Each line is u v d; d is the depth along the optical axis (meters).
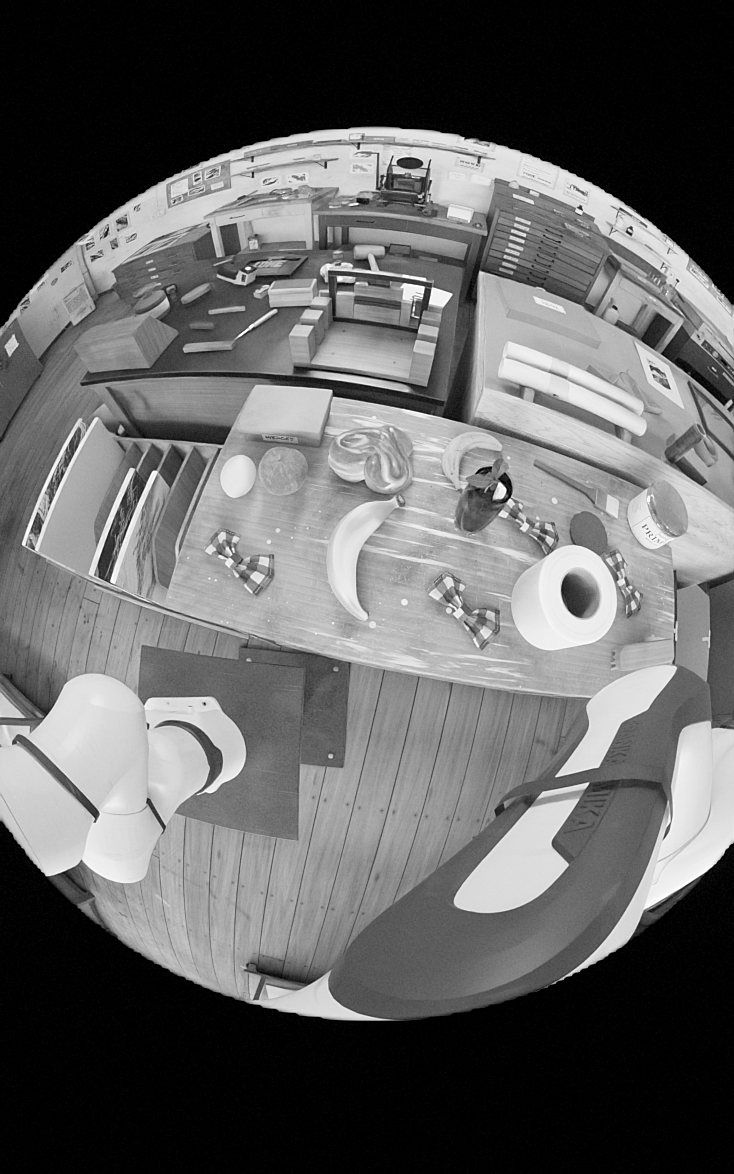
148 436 1.089
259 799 0.541
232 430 0.657
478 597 0.590
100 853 0.178
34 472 1.605
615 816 0.058
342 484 0.633
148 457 0.930
